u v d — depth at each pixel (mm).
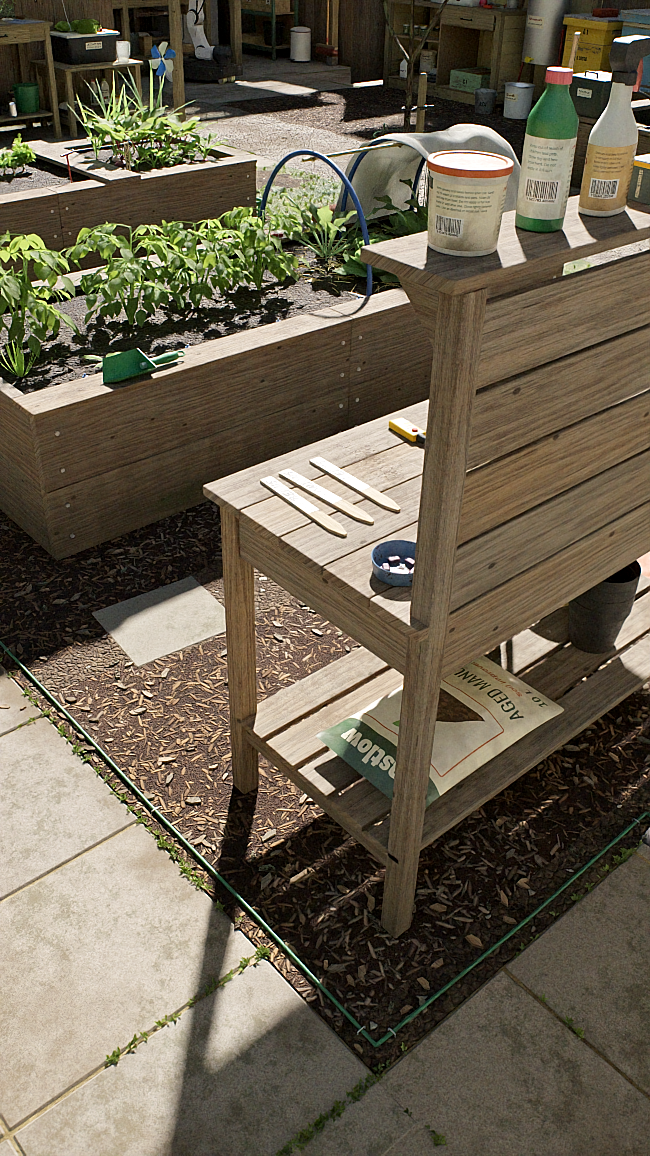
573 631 2334
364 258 1275
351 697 2191
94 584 2917
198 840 2145
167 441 3082
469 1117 1672
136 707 2491
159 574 2967
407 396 3768
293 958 1911
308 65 11575
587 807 2258
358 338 3442
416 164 4307
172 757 2353
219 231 3384
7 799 2228
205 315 3457
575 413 1503
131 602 2846
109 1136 1628
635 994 1870
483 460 1393
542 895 2056
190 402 3073
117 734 2411
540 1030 1807
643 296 1482
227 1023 1802
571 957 1934
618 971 1910
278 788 2282
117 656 2651
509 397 1365
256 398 3251
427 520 1406
